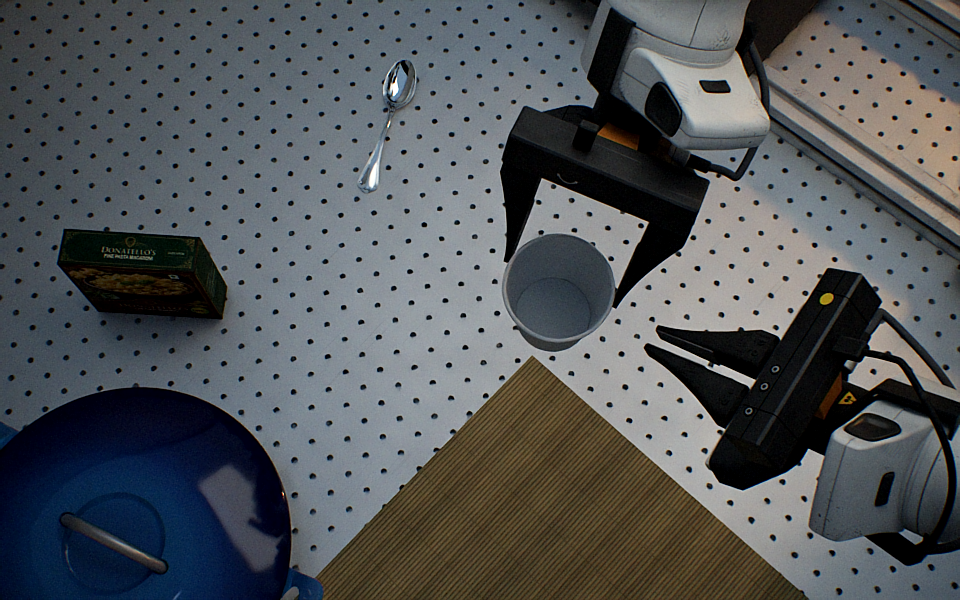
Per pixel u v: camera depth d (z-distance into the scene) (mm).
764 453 723
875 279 1311
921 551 741
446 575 1209
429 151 1373
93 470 1160
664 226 774
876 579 1205
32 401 1282
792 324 754
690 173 772
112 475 1158
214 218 1350
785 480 1239
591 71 782
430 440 1259
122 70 1415
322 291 1318
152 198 1359
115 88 1407
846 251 1323
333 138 1381
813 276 1314
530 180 856
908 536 1219
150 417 1190
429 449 1256
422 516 1230
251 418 1271
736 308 1303
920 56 1402
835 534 717
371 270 1325
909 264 1317
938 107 1380
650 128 806
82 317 1312
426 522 1228
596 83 778
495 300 1311
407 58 1415
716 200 1346
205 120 1391
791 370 734
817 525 722
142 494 1152
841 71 1398
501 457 1249
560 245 911
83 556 1138
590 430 1257
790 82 1349
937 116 1376
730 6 744
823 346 736
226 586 1129
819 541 1218
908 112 1378
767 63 1404
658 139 821
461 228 1340
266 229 1344
